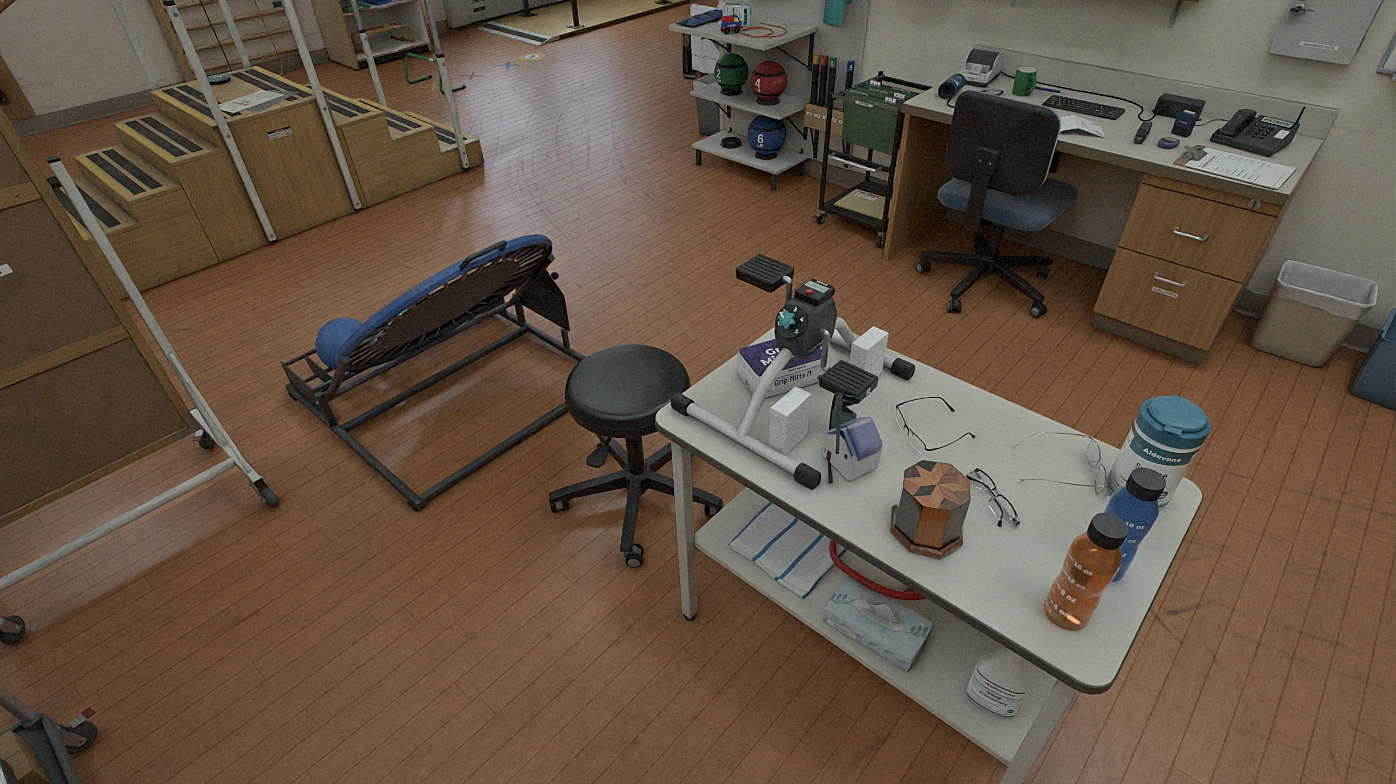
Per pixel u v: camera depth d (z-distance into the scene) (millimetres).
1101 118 2854
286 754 1773
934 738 1772
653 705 1849
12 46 4799
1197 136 2697
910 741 1768
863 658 1611
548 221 3892
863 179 4048
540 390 2814
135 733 1820
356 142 3867
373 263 3587
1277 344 2859
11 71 4843
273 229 3737
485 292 2623
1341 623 1987
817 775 1712
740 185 4188
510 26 6867
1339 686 1852
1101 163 3206
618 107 5223
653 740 1782
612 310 3228
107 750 1789
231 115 3455
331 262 3602
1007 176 2750
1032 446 1481
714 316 3177
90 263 1952
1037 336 3019
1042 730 1260
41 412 2015
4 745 1577
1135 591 1216
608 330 3112
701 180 4250
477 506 2369
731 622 2026
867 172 3944
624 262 3547
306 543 2267
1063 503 1364
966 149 2820
